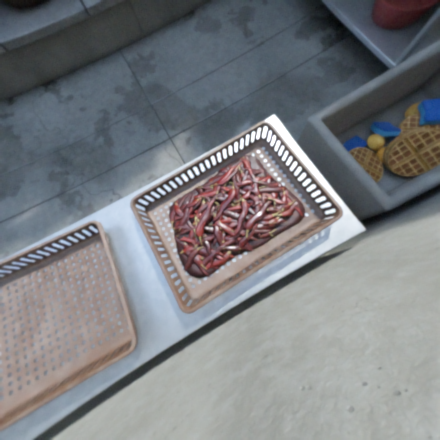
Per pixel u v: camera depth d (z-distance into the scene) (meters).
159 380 0.414
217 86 1.447
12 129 1.490
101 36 1.494
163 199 0.587
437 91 0.950
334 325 0.238
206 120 1.386
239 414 0.190
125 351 0.450
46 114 1.503
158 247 0.516
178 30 1.603
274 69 1.439
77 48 1.489
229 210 0.539
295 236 0.520
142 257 0.552
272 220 0.527
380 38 1.220
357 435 0.124
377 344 0.178
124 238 0.571
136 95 1.488
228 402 0.215
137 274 0.542
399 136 0.848
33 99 1.544
